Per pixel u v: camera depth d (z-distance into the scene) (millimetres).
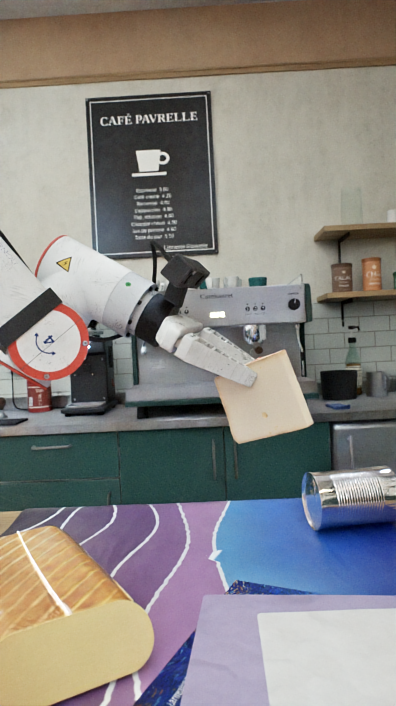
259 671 392
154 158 2511
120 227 2517
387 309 2499
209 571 573
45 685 363
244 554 614
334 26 2501
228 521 732
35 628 364
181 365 2188
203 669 398
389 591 507
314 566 572
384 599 490
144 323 625
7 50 2536
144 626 402
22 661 358
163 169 2511
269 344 2179
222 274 2523
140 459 1934
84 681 376
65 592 414
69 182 2535
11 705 351
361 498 657
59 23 2529
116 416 2087
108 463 1936
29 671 359
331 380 2250
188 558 611
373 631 436
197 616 479
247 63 2511
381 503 660
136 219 2515
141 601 513
